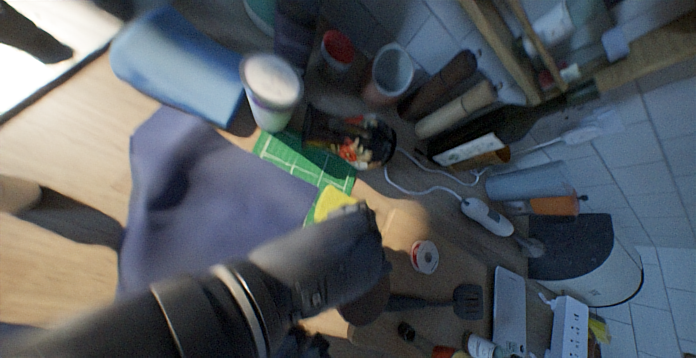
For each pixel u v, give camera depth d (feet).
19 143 0.576
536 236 2.086
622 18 0.827
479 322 1.387
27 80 0.591
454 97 1.424
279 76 0.696
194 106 0.743
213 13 0.910
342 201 0.968
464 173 1.735
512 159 1.747
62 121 0.625
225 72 0.805
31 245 0.556
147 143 0.670
